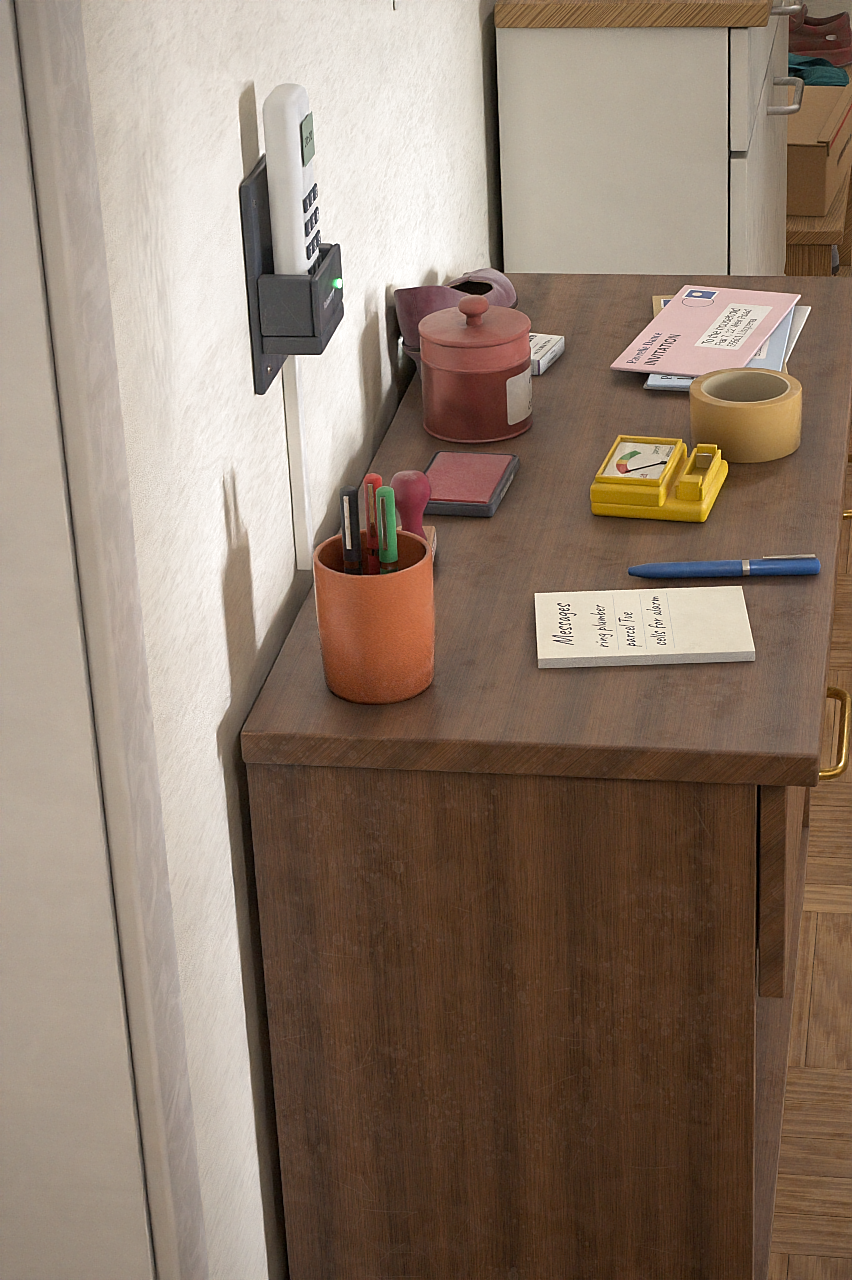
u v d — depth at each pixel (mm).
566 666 1882
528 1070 1914
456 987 1894
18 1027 1646
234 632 1867
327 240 2116
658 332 2431
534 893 1850
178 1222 1711
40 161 1405
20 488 1485
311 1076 1949
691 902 1832
